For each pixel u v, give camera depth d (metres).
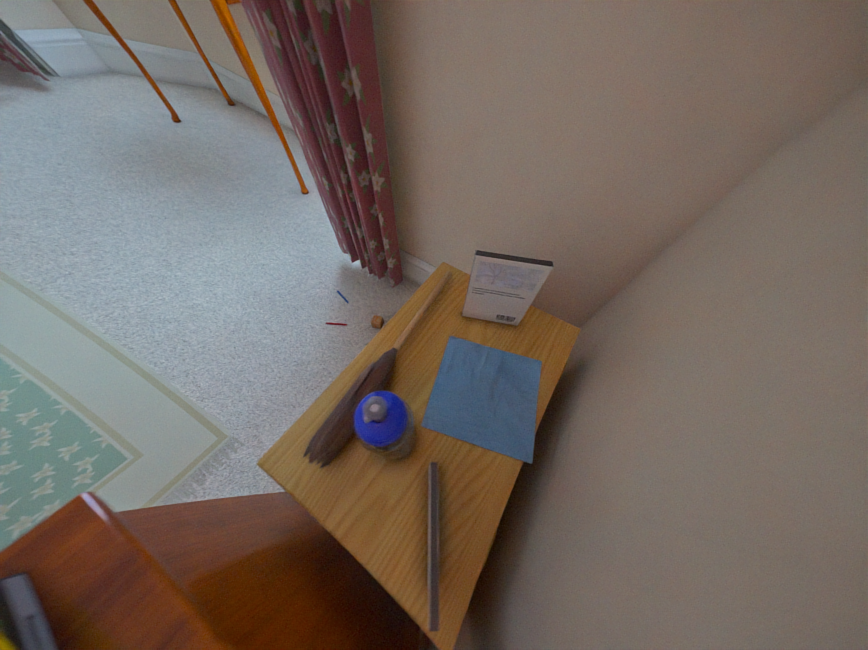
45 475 0.805
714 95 0.431
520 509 0.517
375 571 0.386
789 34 0.383
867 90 0.363
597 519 0.305
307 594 0.407
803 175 0.350
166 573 0.284
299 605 0.379
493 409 0.504
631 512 0.267
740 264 0.338
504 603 0.405
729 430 0.226
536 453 0.598
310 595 0.409
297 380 0.954
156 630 0.264
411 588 0.379
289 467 0.447
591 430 0.421
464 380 0.532
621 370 0.441
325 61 0.590
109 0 1.764
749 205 0.406
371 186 0.840
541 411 0.508
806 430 0.187
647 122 0.477
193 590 0.303
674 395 0.300
